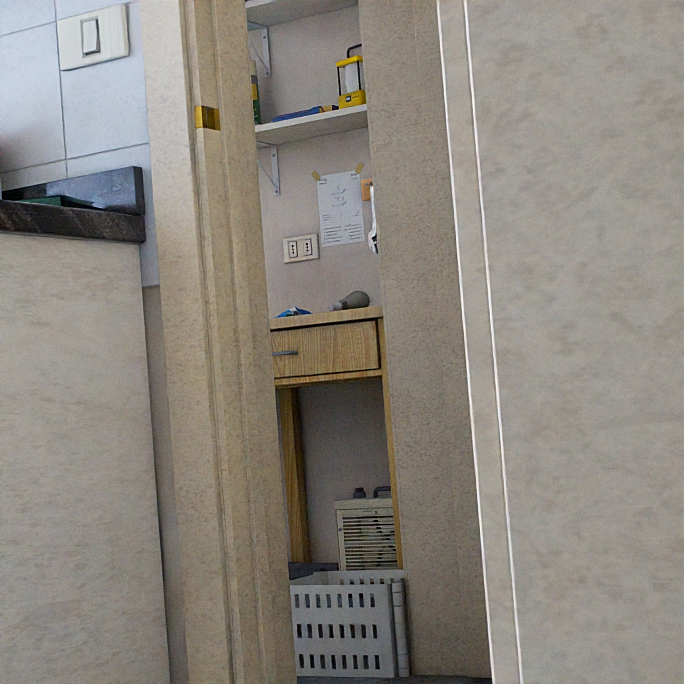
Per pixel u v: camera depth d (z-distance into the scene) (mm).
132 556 2025
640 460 468
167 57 2060
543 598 484
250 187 2151
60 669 1887
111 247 2047
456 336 3302
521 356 488
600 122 474
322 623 3493
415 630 3413
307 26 4491
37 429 1891
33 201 2007
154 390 2097
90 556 1954
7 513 1832
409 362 3421
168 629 2084
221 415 2028
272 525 2121
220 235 2056
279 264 4543
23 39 2212
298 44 4507
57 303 1944
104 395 2006
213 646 2020
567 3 480
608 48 473
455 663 3361
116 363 2034
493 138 493
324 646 3490
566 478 480
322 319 3817
